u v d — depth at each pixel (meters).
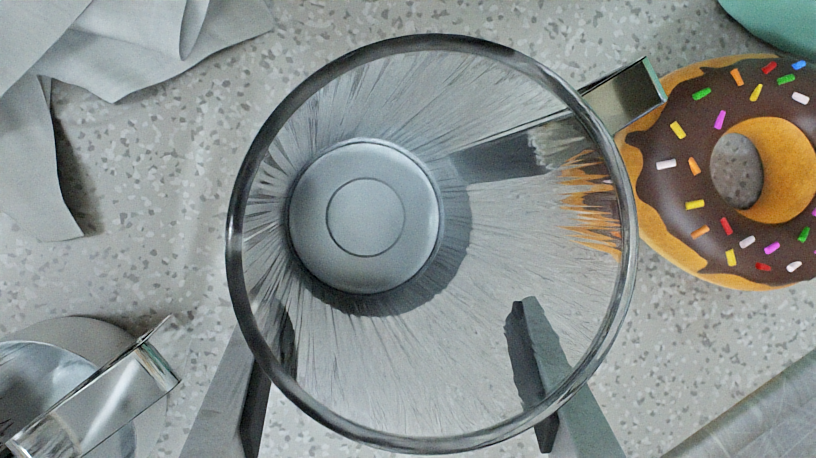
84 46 0.200
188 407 0.220
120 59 0.203
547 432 0.102
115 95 0.201
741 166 0.250
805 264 0.216
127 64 0.204
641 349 0.247
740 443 0.253
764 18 0.223
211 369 0.220
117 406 0.117
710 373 0.253
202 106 0.214
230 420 0.097
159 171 0.213
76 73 0.197
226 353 0.111
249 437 0.099
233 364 0.108
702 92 0.205
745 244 0.208
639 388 0.248
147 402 0.118
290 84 0.219
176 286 0.216
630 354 0.246
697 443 0.250
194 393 0.220
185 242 0.216
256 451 0.103
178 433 0.219
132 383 0.118
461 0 0.227
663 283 0.247
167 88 0.212
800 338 0.259
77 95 0.208
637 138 0.214
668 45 0.241
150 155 0.212
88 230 0.211
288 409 0.225
